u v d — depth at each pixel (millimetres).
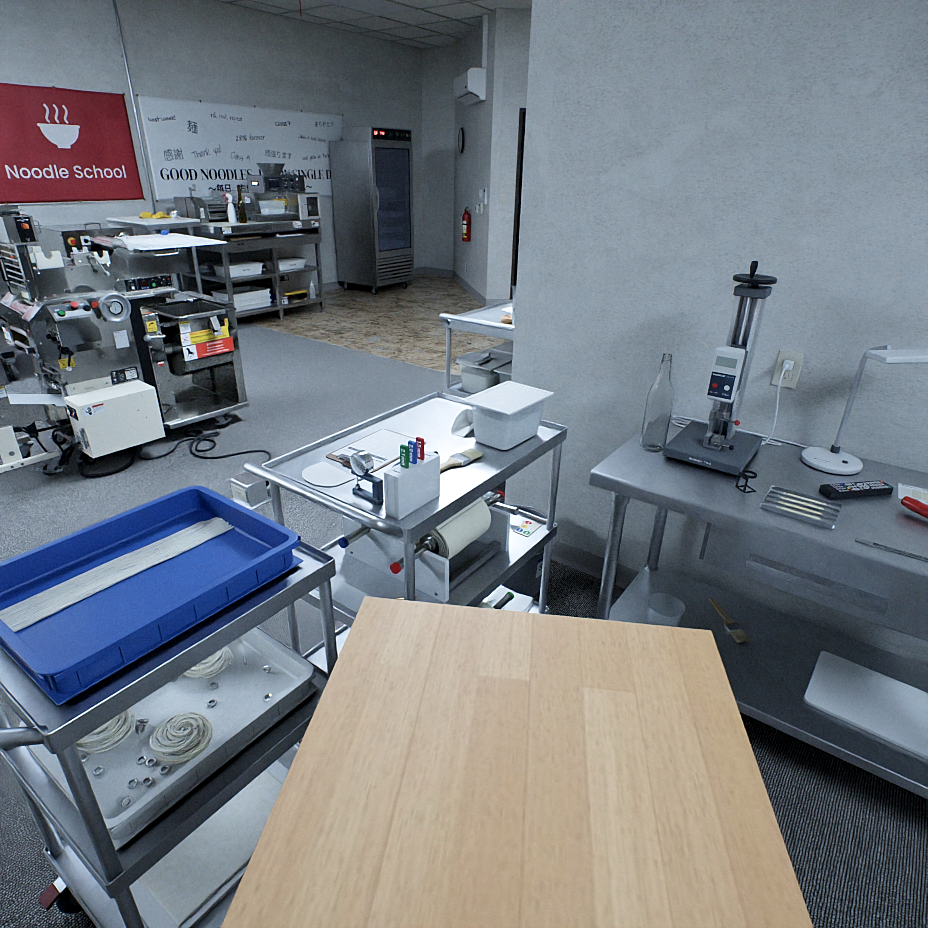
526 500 2708
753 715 1744
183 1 5882
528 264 2301
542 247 2243
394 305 7506
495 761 768
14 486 3233
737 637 1984
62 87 5291
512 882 639
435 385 4829
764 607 2140
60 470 3323
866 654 1941
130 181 5931
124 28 5551
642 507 2374
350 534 1682
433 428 1834
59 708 879
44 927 1389
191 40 6036
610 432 2343
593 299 2196
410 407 1984
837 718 1711
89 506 3063
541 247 2246
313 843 672
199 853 1352
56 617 1035
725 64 1722
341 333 6236
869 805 1693
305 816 699
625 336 2174
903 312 1678
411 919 606
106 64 5515
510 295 7468
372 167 7304
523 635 975
